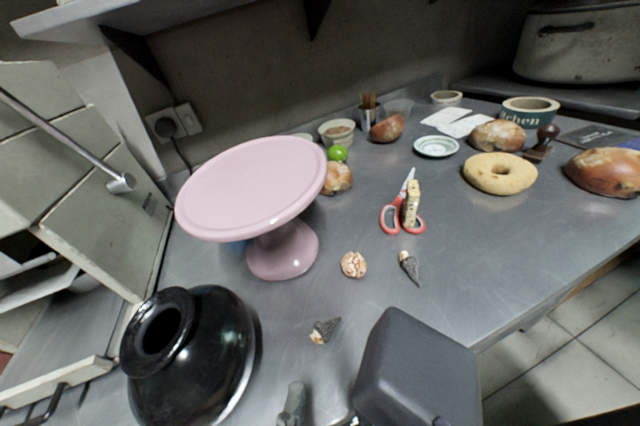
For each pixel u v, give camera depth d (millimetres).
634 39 438
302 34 586
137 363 180
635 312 713
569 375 650
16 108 245
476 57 798
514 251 298
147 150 612
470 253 313
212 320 220
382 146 616
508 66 804
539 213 332
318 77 657
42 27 252
